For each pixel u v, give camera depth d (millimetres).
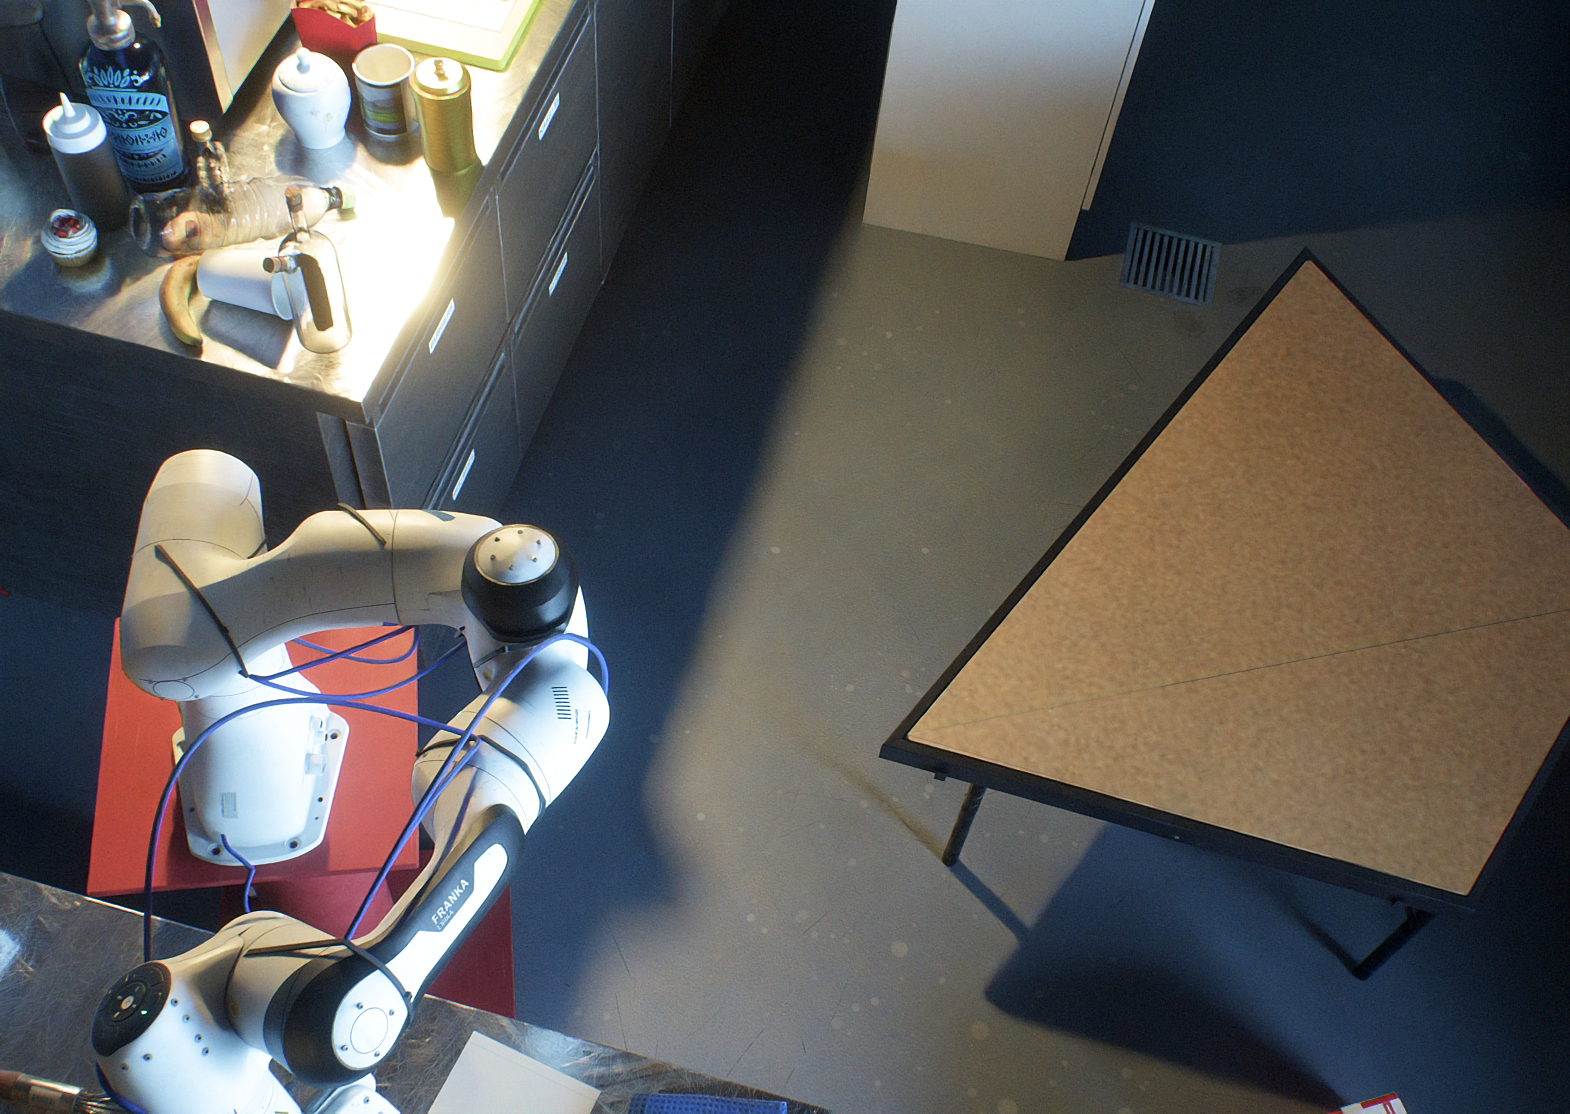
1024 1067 2559
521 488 3081
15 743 2721
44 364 2151
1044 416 3276
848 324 3368
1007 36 3072
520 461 3115
